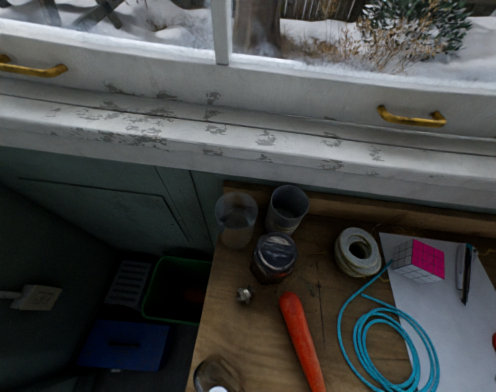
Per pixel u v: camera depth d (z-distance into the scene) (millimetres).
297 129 322
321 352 355
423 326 384
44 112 309
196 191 506
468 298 415
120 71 306
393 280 423
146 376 1003
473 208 434
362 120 328
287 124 326
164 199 558
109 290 990
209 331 361
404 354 361
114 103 329
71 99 328
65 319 866
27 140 387
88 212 693
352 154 300
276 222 396
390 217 463
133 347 929
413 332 378
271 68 287
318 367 322
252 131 313
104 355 939
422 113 307
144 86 322
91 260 958
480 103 288
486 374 355
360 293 408
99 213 689
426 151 313
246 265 424
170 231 759
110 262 1094
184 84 312
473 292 422
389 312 393
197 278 1133
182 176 449
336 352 356
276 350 353
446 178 296
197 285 1219
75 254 865
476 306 409
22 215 653
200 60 287
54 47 291
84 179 519
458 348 371
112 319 1071
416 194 388
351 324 379
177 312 1052
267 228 450
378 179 364
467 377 351
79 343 954
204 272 1017
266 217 441
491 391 344
